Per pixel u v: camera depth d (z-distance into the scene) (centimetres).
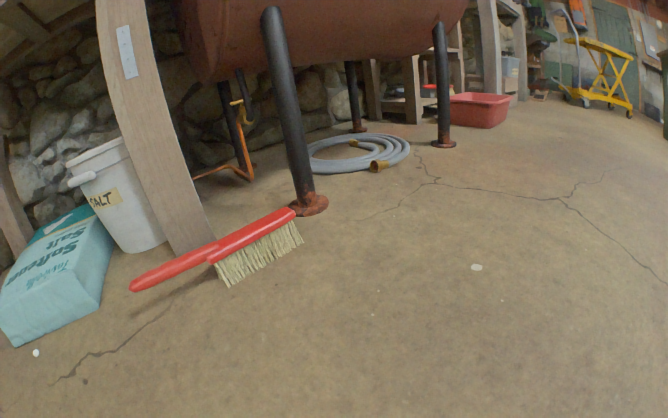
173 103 81.8
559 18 219.7
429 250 36.4
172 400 20.3
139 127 32.8
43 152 58.4
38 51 39.2
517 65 137.7
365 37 54.8
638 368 7.8
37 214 58.9
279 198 61.3
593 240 28.1
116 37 25.4
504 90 118.0
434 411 17.1
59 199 65.4
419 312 27.3
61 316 28.6
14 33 15.8
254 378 22.9
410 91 103.2
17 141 47.7
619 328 14.4
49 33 31.0
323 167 69.6
